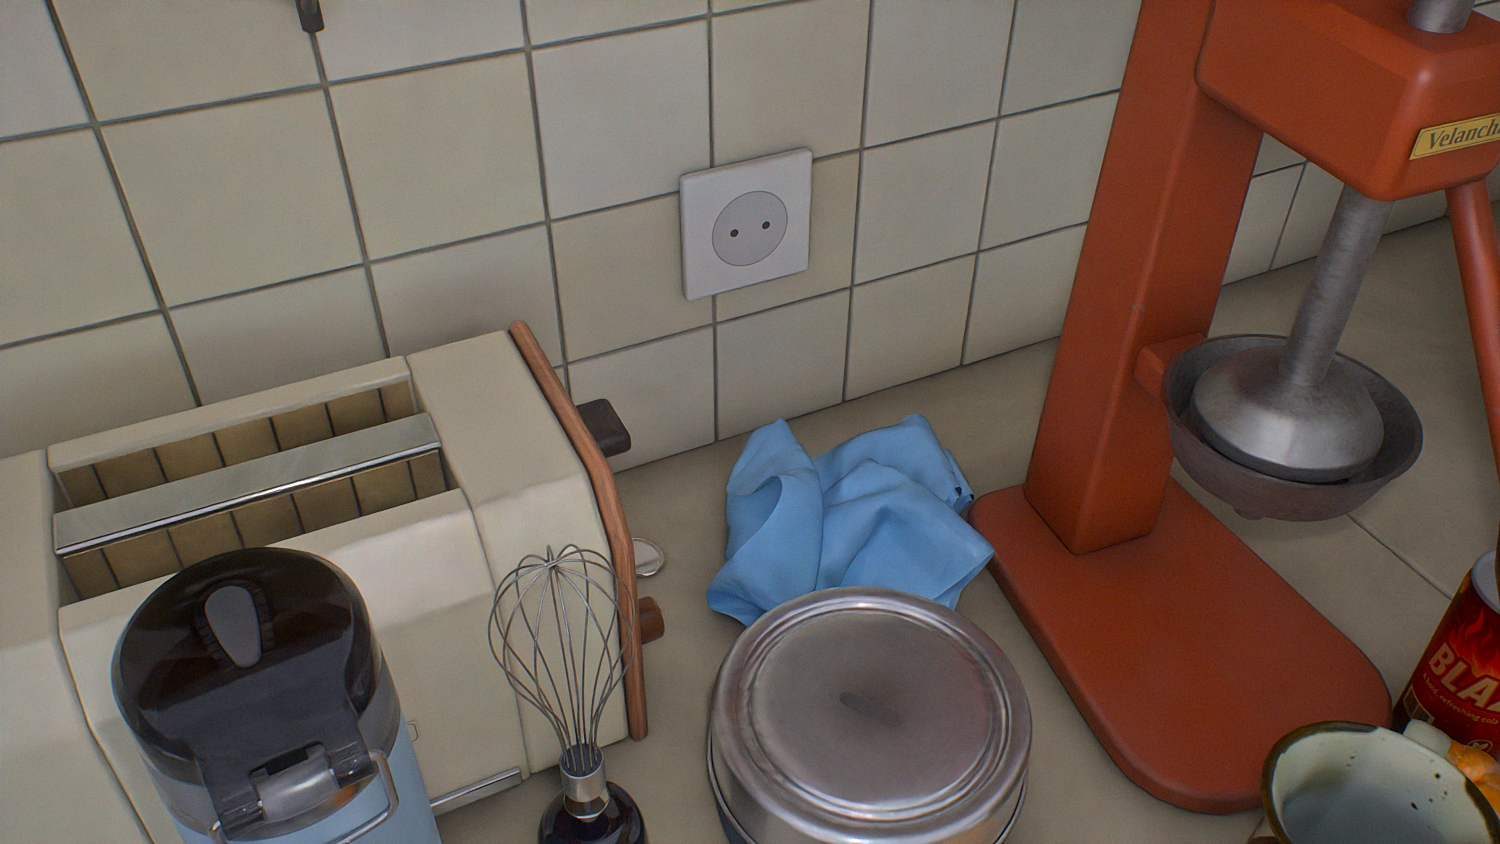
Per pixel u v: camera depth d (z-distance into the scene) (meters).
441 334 0.690
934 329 0.869
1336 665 0.669
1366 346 0.930
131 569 0.525
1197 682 0.659
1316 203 0.980
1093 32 0.770
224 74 0.556
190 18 0.537
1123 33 0.782
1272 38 0.488
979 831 0.532
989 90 0.760
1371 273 1.007
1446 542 0.772
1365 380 0.593
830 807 0.534
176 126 0.561
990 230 0.834
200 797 0.375
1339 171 0.473
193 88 0.554
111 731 0.480
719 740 0.558
